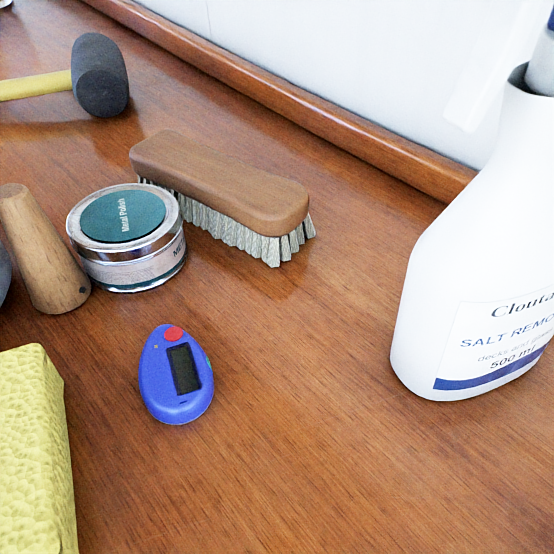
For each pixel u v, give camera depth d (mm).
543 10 339
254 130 553
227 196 394
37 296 365
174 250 388
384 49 444
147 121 573
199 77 646
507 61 178
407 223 434
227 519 272
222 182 404
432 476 284
